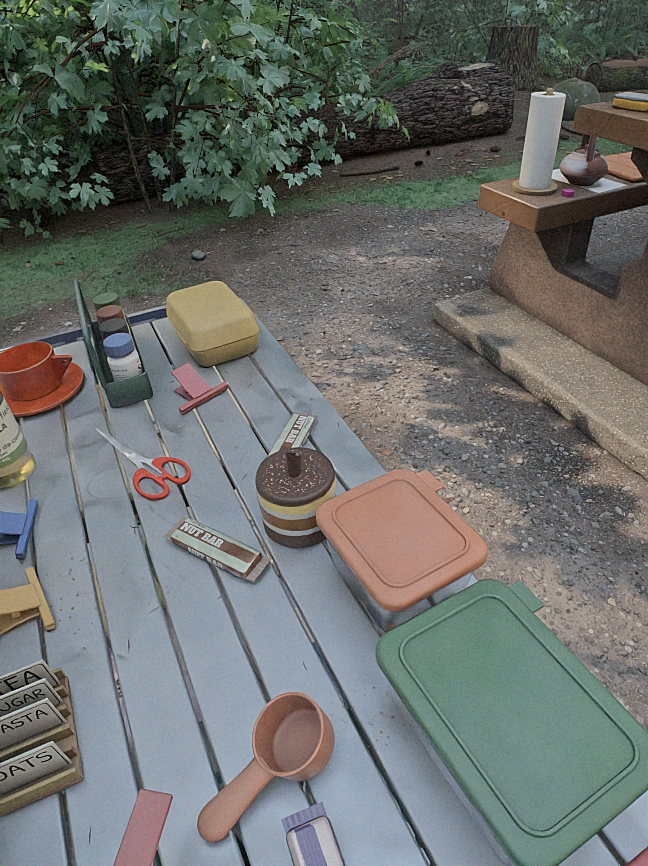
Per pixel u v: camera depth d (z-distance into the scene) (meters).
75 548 0.629
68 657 0.527
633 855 0.382
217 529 0.641
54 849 0.404
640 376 1.849
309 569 0.592
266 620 0.548
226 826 0.400
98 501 0.685
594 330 1.966
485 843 0.395
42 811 0.425
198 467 0.722
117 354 0.792
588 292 1.935
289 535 0.601
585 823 0.340
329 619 0.546
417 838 0.639
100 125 3.296
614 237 3.039
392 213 3.478
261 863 0.394
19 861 0.398
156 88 3.557
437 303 2.352
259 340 0.958
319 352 2.272
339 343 2.323
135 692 0.498
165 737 0.466
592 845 0.389
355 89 5.007
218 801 0.413
